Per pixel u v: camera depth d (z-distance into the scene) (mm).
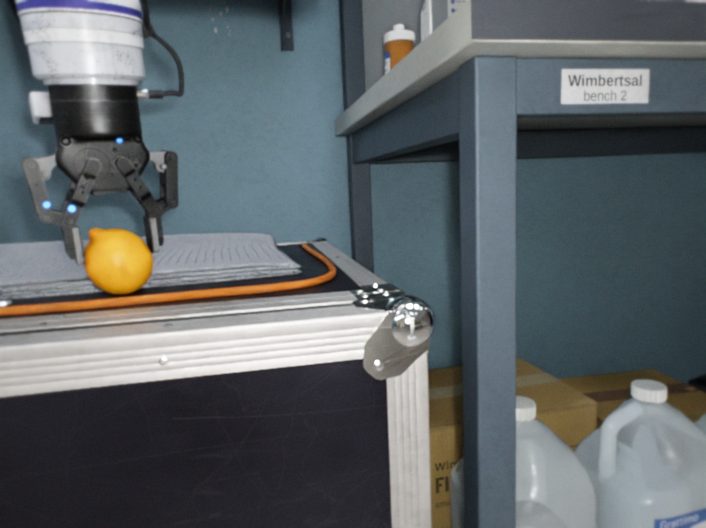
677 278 1309
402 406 417
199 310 440
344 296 471
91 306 469
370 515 427
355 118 856
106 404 373
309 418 405
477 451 497
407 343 405
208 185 1055
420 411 421
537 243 1219
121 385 373
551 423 906
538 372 1077
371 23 1039
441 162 1145
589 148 1140
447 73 510
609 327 1289
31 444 366
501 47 420
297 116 1071
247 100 1047
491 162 456
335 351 400
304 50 1056
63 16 422
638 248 1274
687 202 1284
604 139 1144
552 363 1271
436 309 1191
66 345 361
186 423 386
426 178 1144
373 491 424
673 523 696
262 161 1070
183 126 1031
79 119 456
